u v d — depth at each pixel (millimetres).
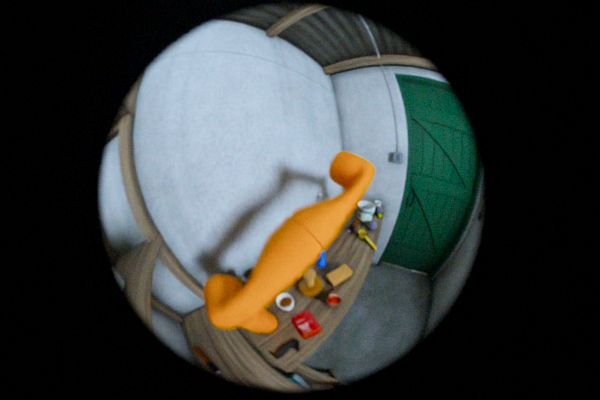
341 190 1083
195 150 250
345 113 788
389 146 652
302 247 160
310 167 654
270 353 137
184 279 208
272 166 469
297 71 423
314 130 623
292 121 492
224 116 282
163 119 139
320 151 703
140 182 129
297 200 623
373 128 686
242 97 299
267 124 406
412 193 662
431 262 509
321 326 232
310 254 163
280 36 232
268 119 403
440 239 439
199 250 297
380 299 655
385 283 795
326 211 182
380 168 779
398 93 379
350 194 198
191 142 233
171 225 222
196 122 224
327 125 720
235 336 181
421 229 633
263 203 472
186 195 255
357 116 731
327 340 448
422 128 401
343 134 896
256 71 286
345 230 705
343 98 725
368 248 521
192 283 228
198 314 221
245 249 440
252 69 270
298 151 561
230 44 138
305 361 267
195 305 250
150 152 139
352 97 668
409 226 740
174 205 228
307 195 681
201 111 222
